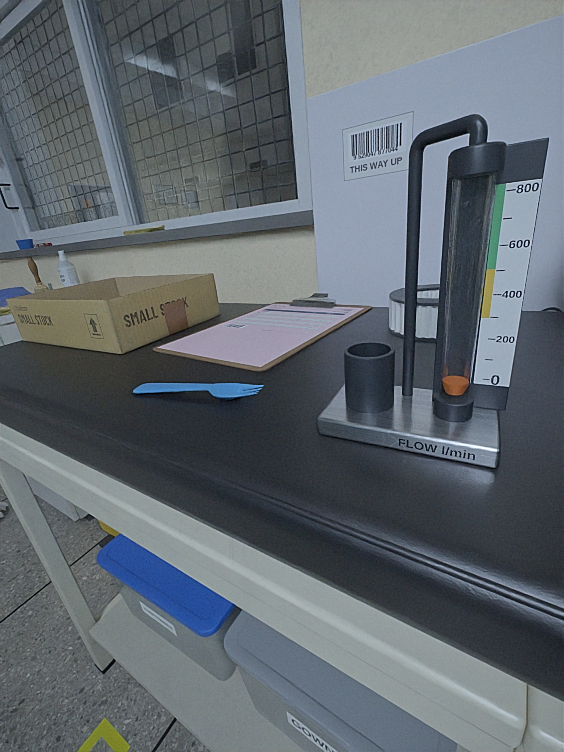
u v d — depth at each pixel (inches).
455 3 21.57
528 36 17.99
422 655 7.57
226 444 11.10
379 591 7.66
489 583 6.37
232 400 13.93
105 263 50.86
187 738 30.65
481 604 6.39
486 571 6.51
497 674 7.12
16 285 69.26
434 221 23.37
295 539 8.59
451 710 7.28
